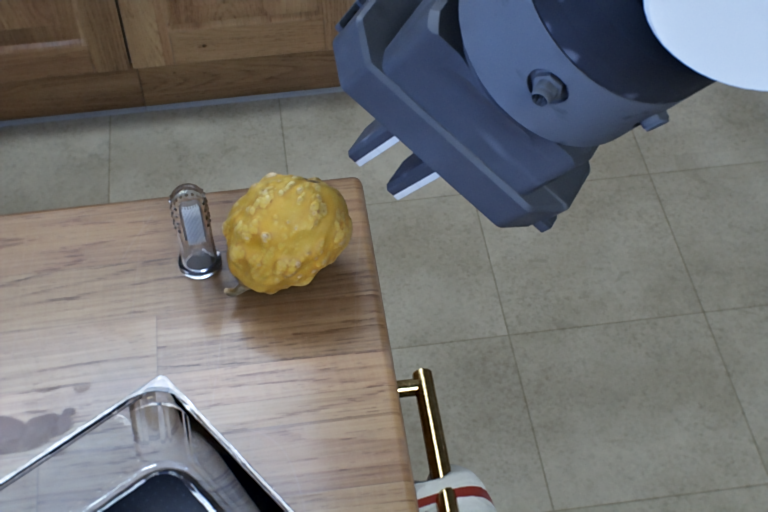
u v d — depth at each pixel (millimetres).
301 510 600
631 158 2090
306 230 643
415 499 606
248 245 652
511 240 1972
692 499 1655
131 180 2079
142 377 655
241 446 625
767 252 1944
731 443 1712
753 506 1646
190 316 682
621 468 1689
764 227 1979
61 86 2128
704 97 2189
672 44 349
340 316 680
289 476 613
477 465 1697
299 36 2032
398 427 632
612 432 1728
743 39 338
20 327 680
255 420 636
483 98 464
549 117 428
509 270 1930
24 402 646
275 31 2017
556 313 1871
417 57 467
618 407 1755
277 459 620
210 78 2158
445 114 484
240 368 658
